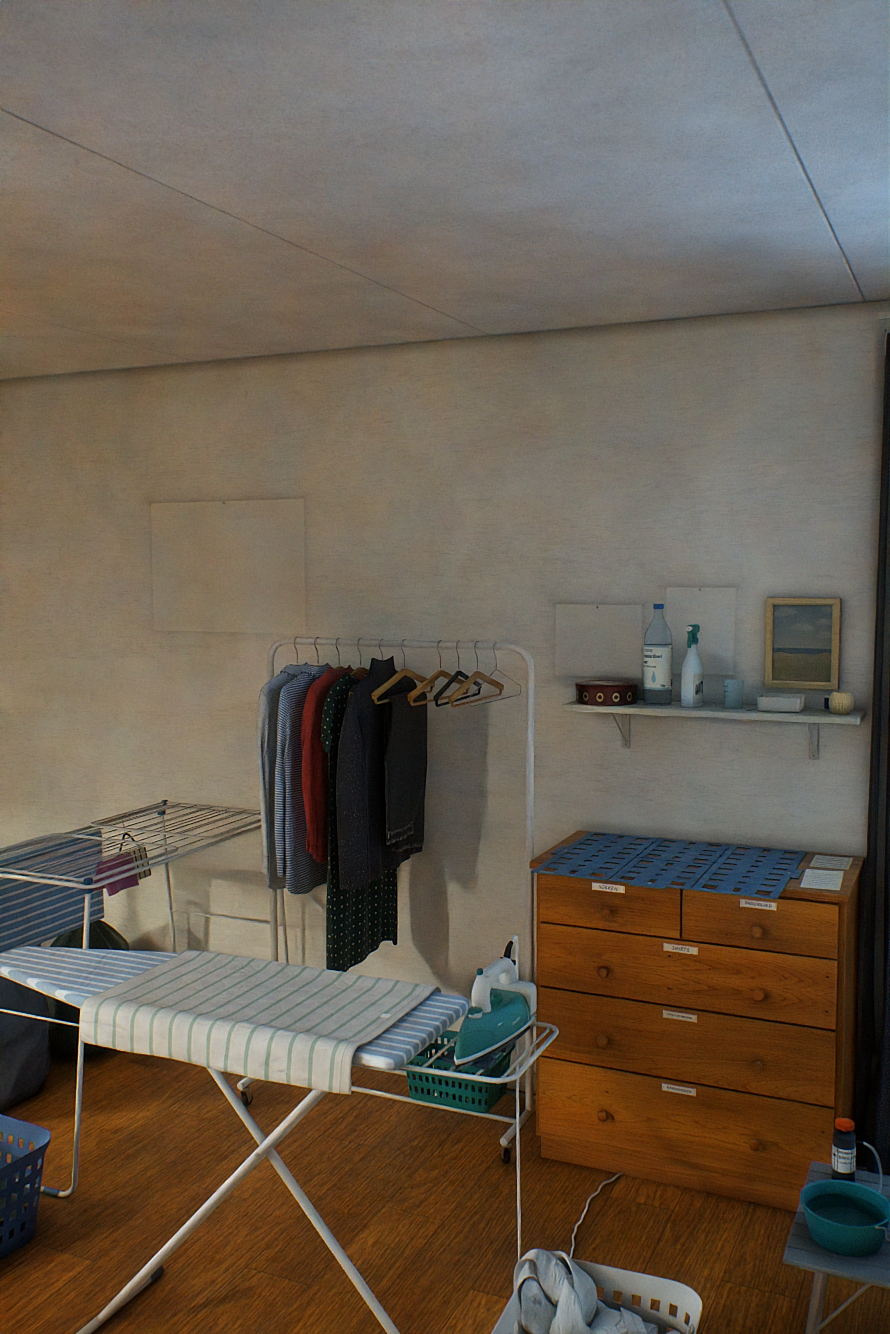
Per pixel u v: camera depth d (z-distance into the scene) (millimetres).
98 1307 2964
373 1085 4229
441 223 2713
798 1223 2610
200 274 3178
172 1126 3923
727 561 3765
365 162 2302
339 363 4287
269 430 4429
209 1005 2594
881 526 3516
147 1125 3931
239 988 2698
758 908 3336
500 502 4069
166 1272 3110
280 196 2512
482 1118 3973
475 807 4191
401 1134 3863
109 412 4731
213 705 4624
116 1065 4406
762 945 3339
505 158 2282
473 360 4072
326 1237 2623
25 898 3851
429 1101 3877
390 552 4257
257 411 4445
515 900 4153
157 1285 3054
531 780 3742
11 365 4594
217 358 4454
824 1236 2498
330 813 3840
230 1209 3415
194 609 4629
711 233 2801
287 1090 4191
